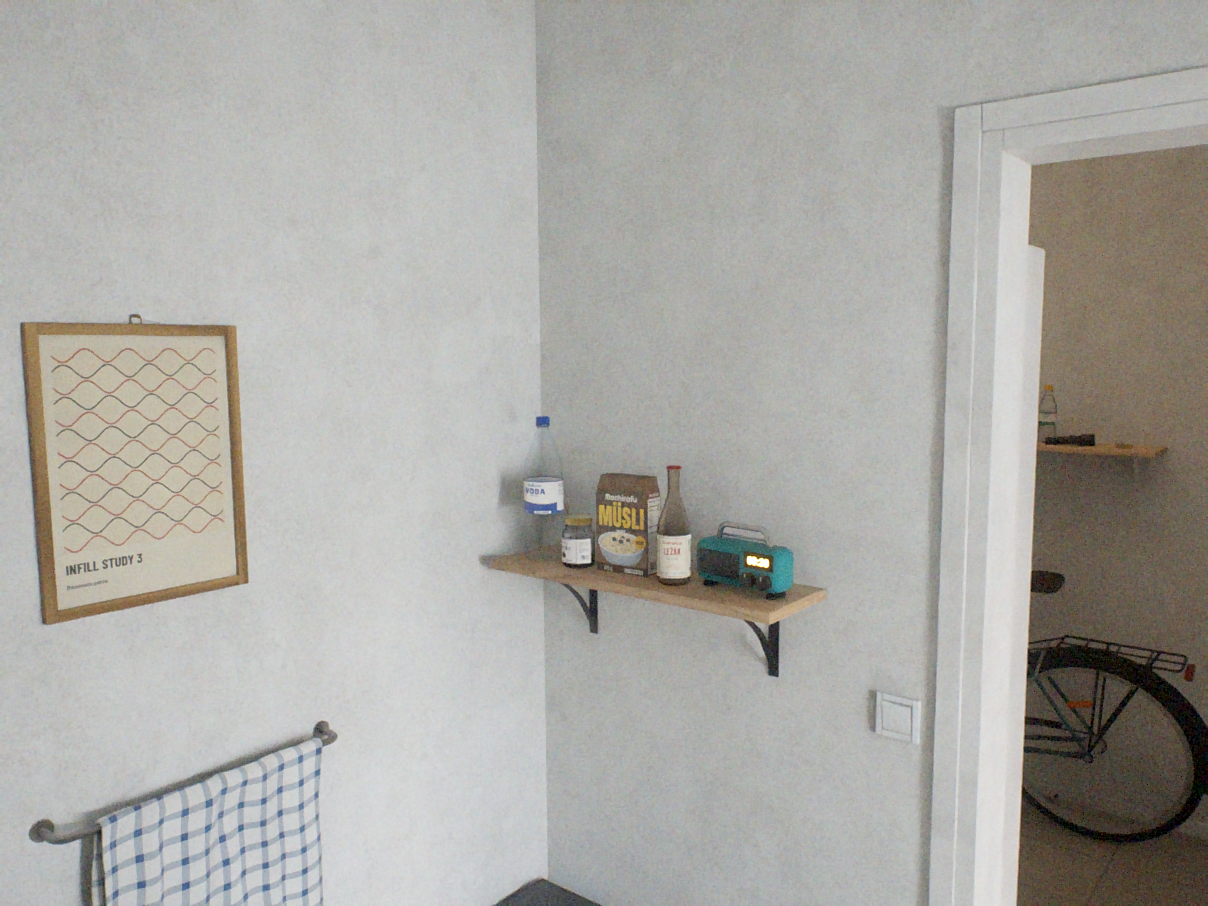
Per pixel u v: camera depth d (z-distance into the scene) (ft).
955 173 5.234
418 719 6.686
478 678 7.115
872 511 5.765
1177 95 4.543
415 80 6.303
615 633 7.167
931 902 5.709
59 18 4.624
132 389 4.984
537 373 7.394
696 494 6.579
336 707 6.142
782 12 5.844
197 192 5.211
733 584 5.919
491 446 7.062
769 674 6.319
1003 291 5.247
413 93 6.297
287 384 5.715
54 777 4.834
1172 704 10.425
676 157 6.433
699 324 6.437
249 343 5.507
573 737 7.547
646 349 6.740
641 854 7.202
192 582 5.310
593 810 7.480
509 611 7.325
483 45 6.744
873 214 5.592
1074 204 11.566
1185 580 11.176
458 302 6.720
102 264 4.852
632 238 6.730
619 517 6.400
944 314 5.381
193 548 5.301
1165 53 4.592
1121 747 11.782
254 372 5.543
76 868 4.948
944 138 5.293
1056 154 5.186
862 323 5.697
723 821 6.685
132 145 4.928
